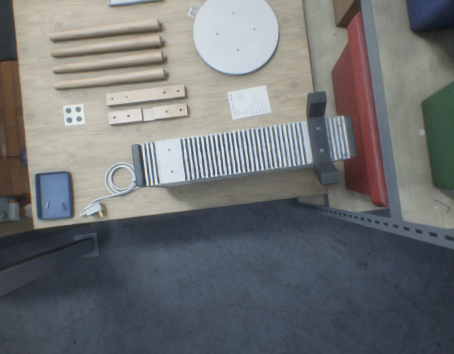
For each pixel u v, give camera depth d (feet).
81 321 5.015
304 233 5.099
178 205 3.078
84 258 5.058
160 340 5.011
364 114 2.532
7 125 4.003
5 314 5.011
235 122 3.117
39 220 3.063
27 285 5.033
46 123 3.104
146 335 5.013
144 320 5.022
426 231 1.769
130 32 3.104
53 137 3.098
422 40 2.064
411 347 5.033
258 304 5.046
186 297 5.042
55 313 5.018
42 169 3.084
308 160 2.117
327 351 5.021
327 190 3.415
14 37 4.225
